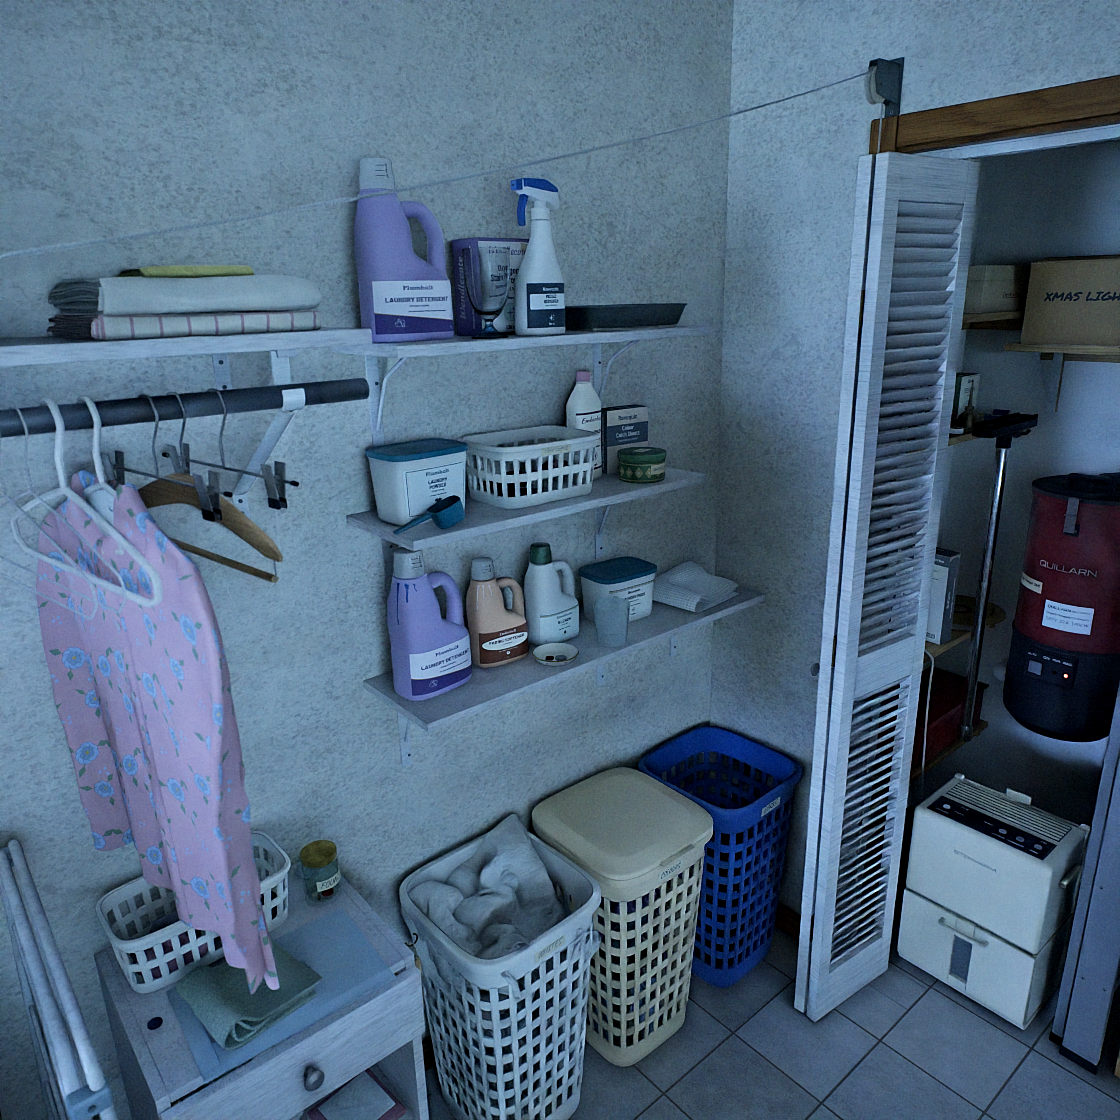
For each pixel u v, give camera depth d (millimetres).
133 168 1227
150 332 1036
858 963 2147
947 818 2085
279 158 1356
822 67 1795
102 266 1229
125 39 1187
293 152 1368
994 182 2358
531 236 1474
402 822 1810
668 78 1846
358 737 1691
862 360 1625
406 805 1808
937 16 1601
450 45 1503
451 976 1652
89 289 1024
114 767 1329
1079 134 1496
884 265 1566
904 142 1682
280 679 1553
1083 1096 1903
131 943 1284
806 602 2119
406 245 1365
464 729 1868
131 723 1204
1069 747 2525
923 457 1806
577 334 1521
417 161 1510
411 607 1518
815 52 1800
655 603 2039
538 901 1824
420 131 1501
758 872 2143
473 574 1667
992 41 1539
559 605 1788
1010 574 2552
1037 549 2166
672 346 2035
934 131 1634
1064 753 2540
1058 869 1931
